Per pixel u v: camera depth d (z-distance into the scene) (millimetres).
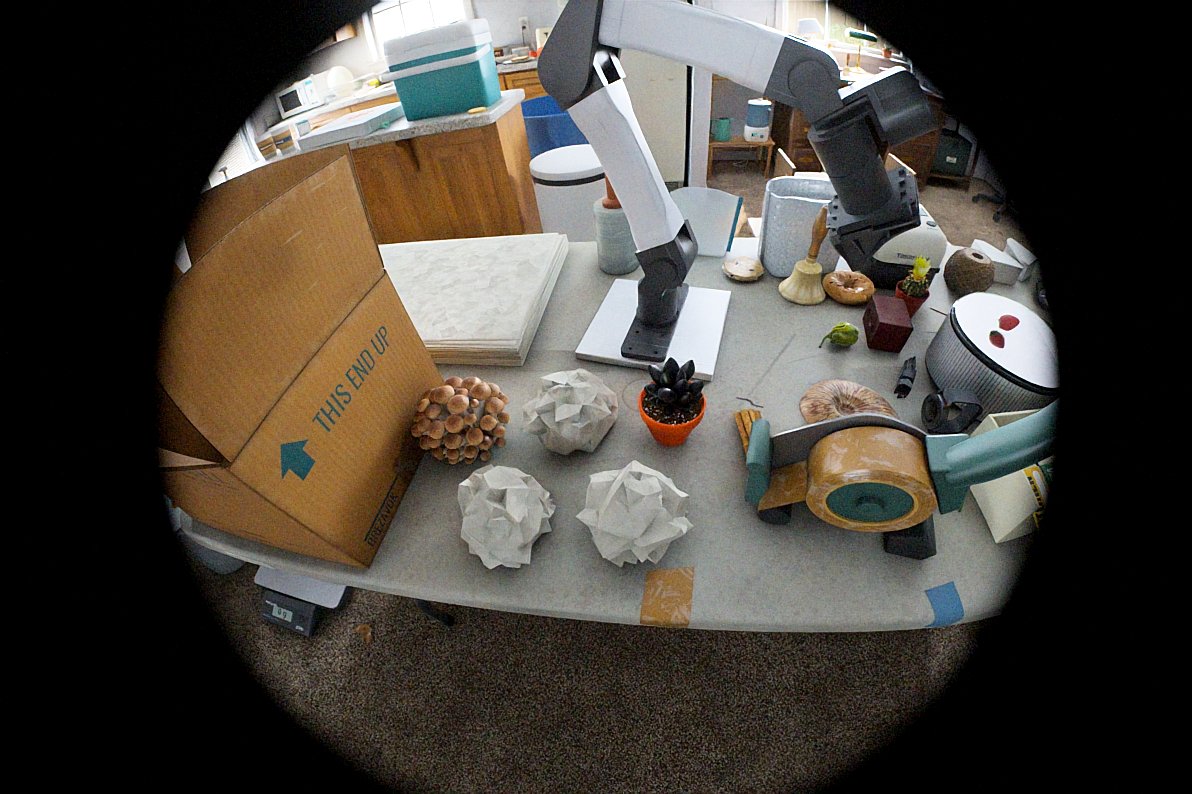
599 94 404
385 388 443
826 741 780
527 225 1721
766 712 844
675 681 913
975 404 421
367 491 418
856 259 481
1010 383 407
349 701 912
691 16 324
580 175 1376
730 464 473
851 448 328
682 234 541
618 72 421
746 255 786
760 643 950
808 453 392
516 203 1577
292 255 294
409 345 483
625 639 991
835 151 359
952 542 378
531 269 755
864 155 356
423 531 450
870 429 330
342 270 359
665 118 2441
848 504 352
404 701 916
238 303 251
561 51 373
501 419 486
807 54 305
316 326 338
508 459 507
